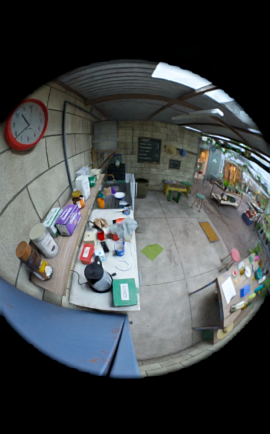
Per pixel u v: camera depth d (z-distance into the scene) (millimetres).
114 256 847
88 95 430
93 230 1052
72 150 650
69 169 632
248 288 354
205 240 2018
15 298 54
